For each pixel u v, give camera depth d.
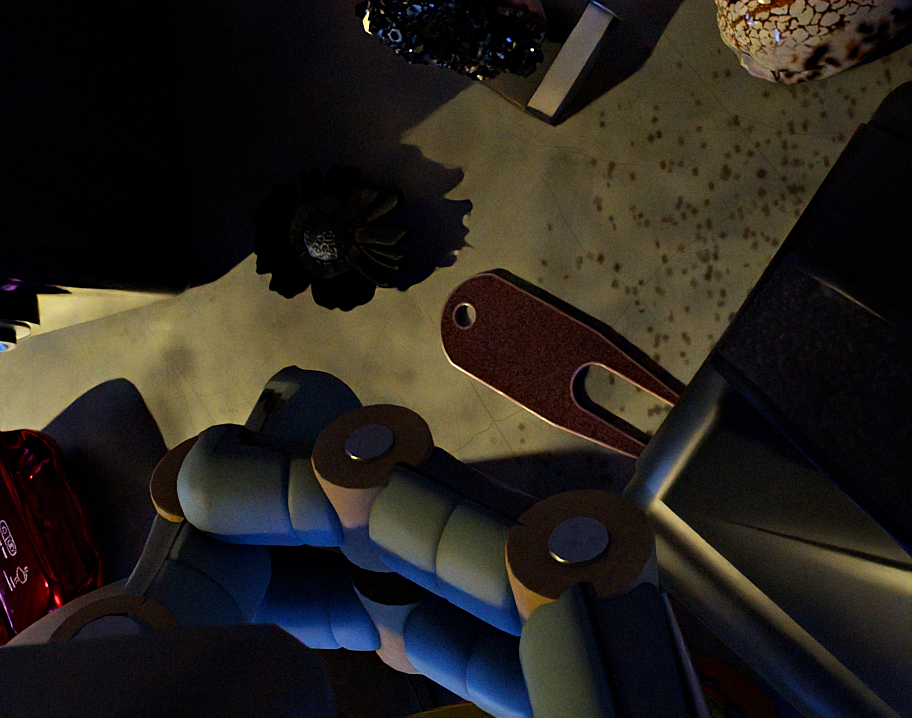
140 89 0.358
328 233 0.335
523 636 0.122
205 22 0.376
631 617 0.118
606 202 0.310
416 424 0.143
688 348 0.299
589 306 0.311
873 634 0.164
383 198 0.329
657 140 0.304
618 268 0.308
